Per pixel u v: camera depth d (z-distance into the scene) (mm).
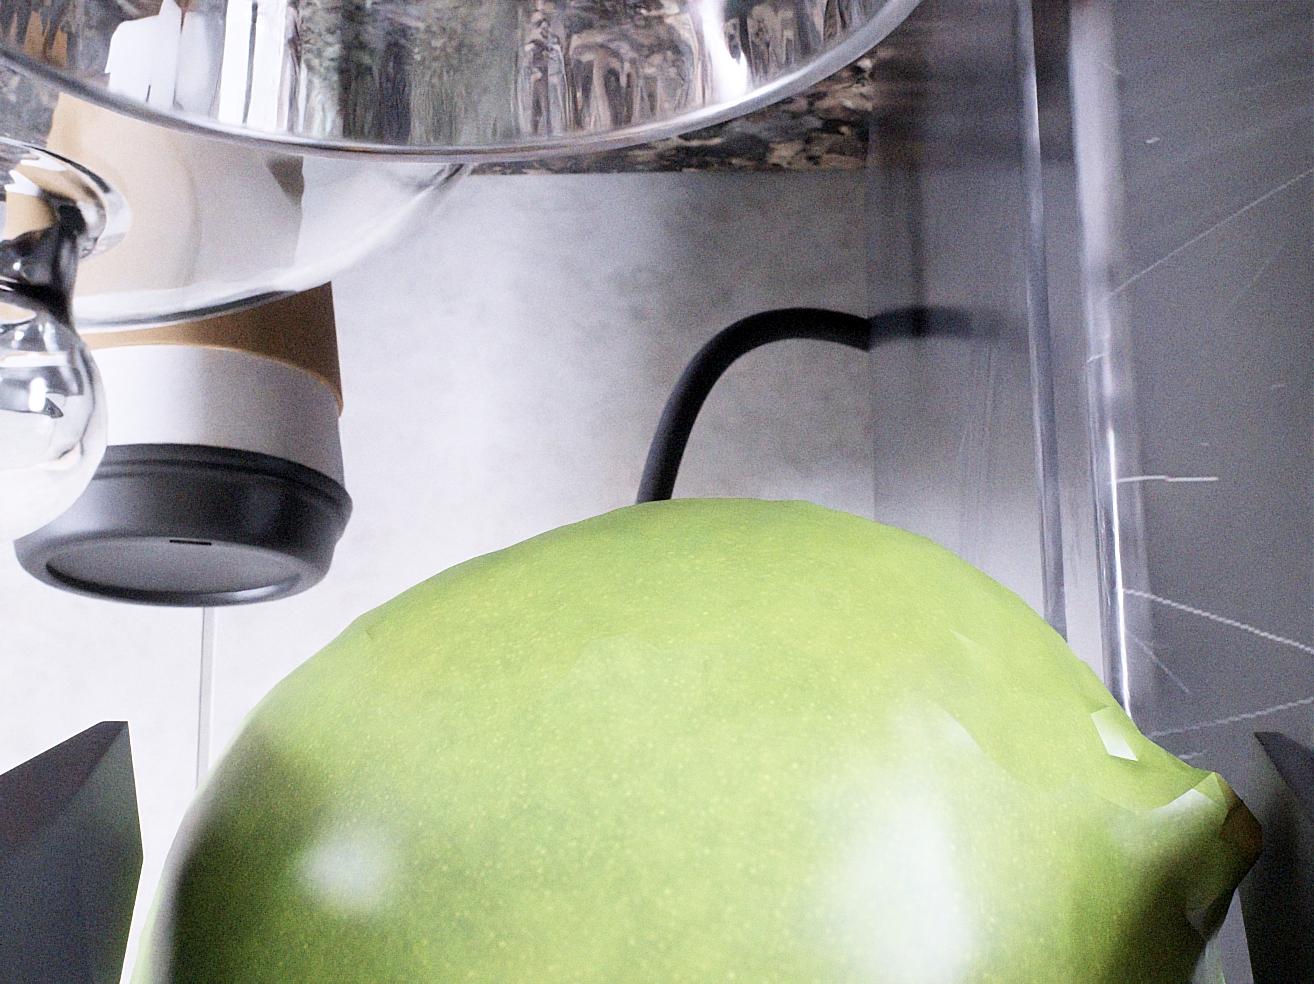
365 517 620
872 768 151
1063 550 269
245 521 532
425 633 164
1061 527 271
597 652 156
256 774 166
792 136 625
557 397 628
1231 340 247
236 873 163
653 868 148
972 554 355
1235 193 252
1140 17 257
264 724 169
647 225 640
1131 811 160
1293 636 239
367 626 169
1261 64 255
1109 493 245
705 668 154
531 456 623
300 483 539
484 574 166
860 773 151
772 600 158
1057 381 272
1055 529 277
